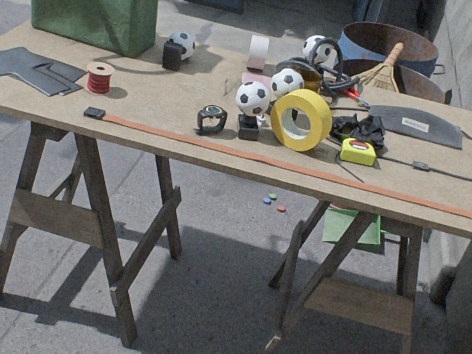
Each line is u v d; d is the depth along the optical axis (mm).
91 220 1555
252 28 4192
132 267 1744
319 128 1352
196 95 1562
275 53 3889
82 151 1465
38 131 1389
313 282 1541
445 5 3833
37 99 1409
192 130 1412
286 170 1338
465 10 3132
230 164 1320
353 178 1358
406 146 1527
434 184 1397
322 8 4832
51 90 1445
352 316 1532
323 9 4815
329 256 1513
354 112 1637
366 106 1660
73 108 1403
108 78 1468
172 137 1366
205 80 1643
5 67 1500
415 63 2730
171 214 2026
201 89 1595
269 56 3831
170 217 2019
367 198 1301
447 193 1374
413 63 2726
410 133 1572
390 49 3149
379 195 1319
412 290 1467
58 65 1552
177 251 2147
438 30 3907
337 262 1469
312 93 1373
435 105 1766
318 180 1327
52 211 1571
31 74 1490
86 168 1489
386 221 1309
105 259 1633
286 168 1340
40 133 1390
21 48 1587
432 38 4068
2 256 1723
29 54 1567
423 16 4774
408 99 1769
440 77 3380
